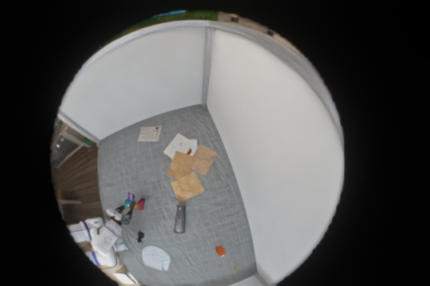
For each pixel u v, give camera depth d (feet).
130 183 2.425
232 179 2.516
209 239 2.087
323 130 0.360
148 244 1.972
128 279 1.758
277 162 1.048
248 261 1.809
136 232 2.051
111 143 2.742
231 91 1.530
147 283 1.402
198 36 1.045
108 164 2.545
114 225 1.098
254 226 1.901
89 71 0.710
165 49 1.194
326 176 0.378
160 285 1.439
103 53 0.568
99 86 1.202
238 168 2.255
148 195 2.364
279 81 0.612
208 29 0.842
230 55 1.038
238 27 0.435
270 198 1.284
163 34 0.846
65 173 4.441
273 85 0.711
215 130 2.879
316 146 0.470
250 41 0.564
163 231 2.119
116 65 1.036
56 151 2.986
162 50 1.195
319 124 0.386
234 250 1.968
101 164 2.535
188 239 2.081
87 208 3.969
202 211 2.297
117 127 2.716
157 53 1.224
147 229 2.106
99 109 1.735
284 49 0.280
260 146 1.321
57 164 3.978
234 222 2.213
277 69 0.545
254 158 1.550
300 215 0.673
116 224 1.140
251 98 1.147
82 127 1.777
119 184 2.399
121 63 1.062
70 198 3.933
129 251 1.819
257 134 1.311
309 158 0.571
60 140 2.833
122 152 2.661
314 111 0.395
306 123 0.522
